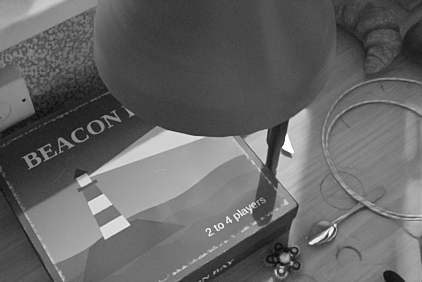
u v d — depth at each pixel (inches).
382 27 35.02
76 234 26.93
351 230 29.87
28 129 30.03
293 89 13.12
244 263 28.85
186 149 29.49
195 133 13.33
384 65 34.87
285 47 12.68
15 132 29.92
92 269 26.04
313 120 33.51
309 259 29.00
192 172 28.79
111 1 13.40
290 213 27.83
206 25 12.07
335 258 29.04
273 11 12.27
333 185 31.26
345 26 36.65
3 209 30.23
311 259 29.00
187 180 28.54
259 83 12.71
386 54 34.74
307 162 32.01
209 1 11.88
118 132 29.99
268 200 28.02
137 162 29.05
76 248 26.56
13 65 29.23
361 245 29.43
